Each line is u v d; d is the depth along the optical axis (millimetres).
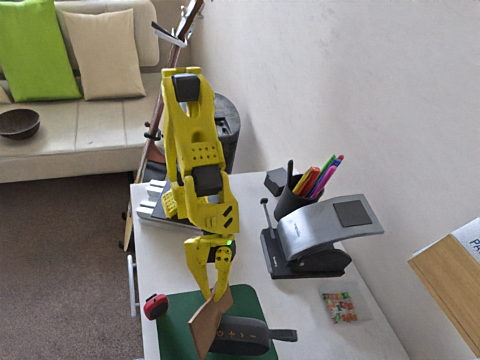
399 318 455
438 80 342
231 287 478
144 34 1389
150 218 543
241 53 953
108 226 1497
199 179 267
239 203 598
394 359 422
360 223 405
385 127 427
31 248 1403
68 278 1312
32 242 1424
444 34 328
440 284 317
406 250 423
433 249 319
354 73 472
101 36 1289
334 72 520
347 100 498
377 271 487
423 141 372
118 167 1379
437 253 315
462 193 334
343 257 441
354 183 511
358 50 457
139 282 484
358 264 532
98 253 1397
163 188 550
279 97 738
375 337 440
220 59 1195
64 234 1458
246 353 393
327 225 424
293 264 473
